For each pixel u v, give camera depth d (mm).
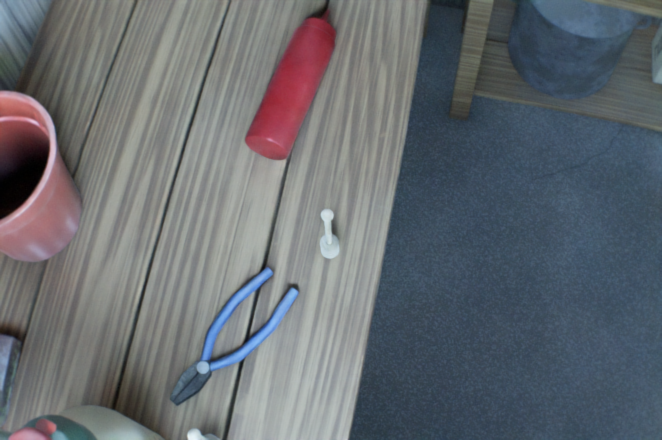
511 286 1785
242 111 990
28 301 914
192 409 864
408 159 1902
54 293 916
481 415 1688
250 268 918
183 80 1009
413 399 1706
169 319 901
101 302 910
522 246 1817
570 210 1843
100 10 1057
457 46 2009
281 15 1039
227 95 998
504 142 1910
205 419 860
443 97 1958
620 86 1797
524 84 1805
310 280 911
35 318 906
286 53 962
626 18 1548
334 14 1036
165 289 913
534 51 1687
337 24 1030
